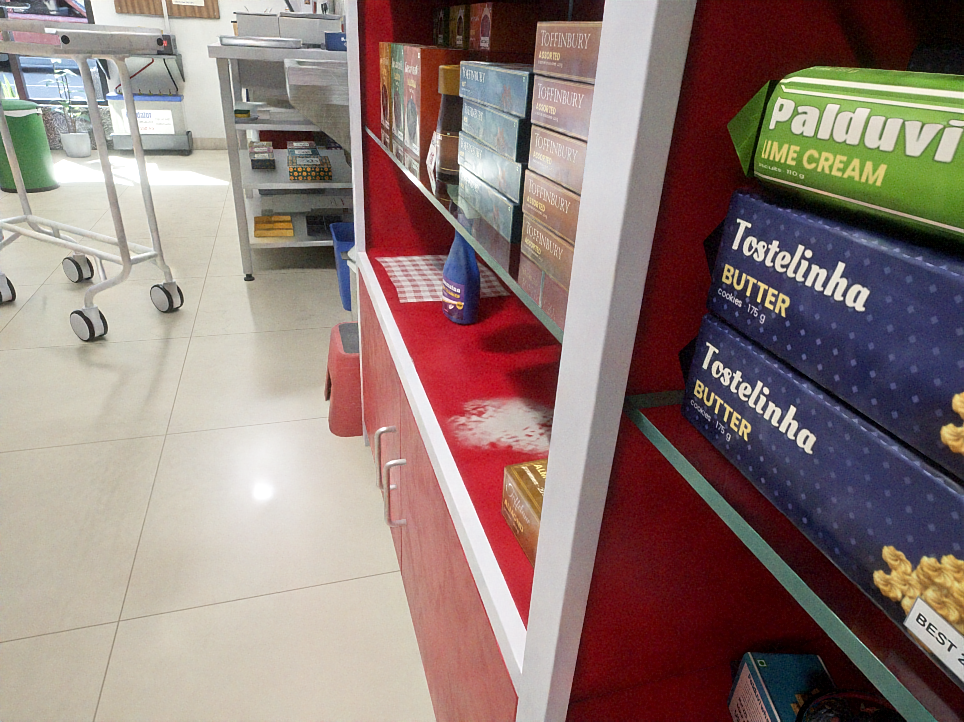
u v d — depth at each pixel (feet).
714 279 0.932
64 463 4.903
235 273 8.822
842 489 0.730
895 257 0.644
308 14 8.211
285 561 4.120
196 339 6.930
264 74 9.889
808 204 0.766
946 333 0.599
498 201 1.962
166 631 3.603
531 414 2.671
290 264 9.273
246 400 5.859
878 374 0.674
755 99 0.806
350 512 4.570
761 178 0.807
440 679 2.725
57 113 15.787
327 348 6.897
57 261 8.889
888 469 0.669
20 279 8.222
